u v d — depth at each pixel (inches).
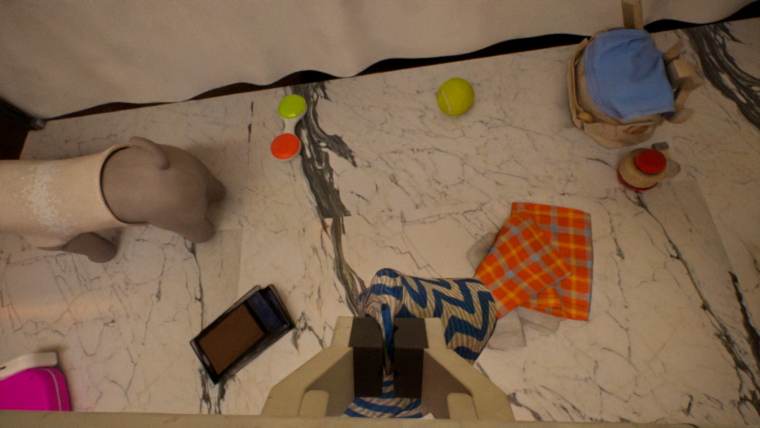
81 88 30.30
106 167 19.88
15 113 30.67
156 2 23.68
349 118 28.19
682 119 19.91
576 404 19.68
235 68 29.38
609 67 21.81
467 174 25.25
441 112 27.29
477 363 21.01
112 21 23.97
